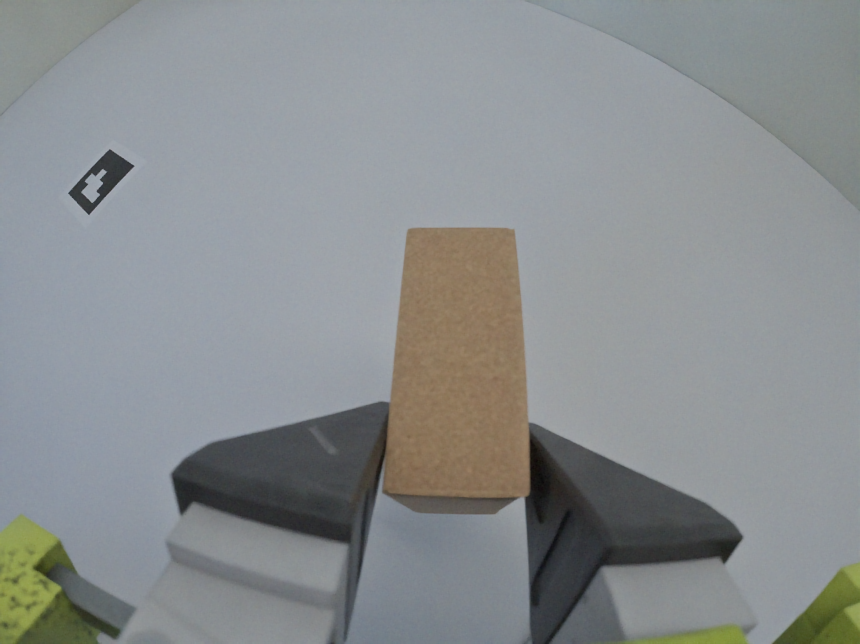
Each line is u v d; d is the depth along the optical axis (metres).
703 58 0.287
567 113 0.271
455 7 0.333
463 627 0.151
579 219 0.232
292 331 0.202
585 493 0.060
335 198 0.233
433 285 0.102
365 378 0.194
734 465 0.177
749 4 0.210
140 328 0.200
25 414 0.176
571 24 0.333
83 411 0.180
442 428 0.084
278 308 0.207
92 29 0.356
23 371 0.186
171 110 0.271
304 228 0.225
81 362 0.191
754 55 0.246
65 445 0.172
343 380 0.194
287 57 0.294
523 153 0.251
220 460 0.052
